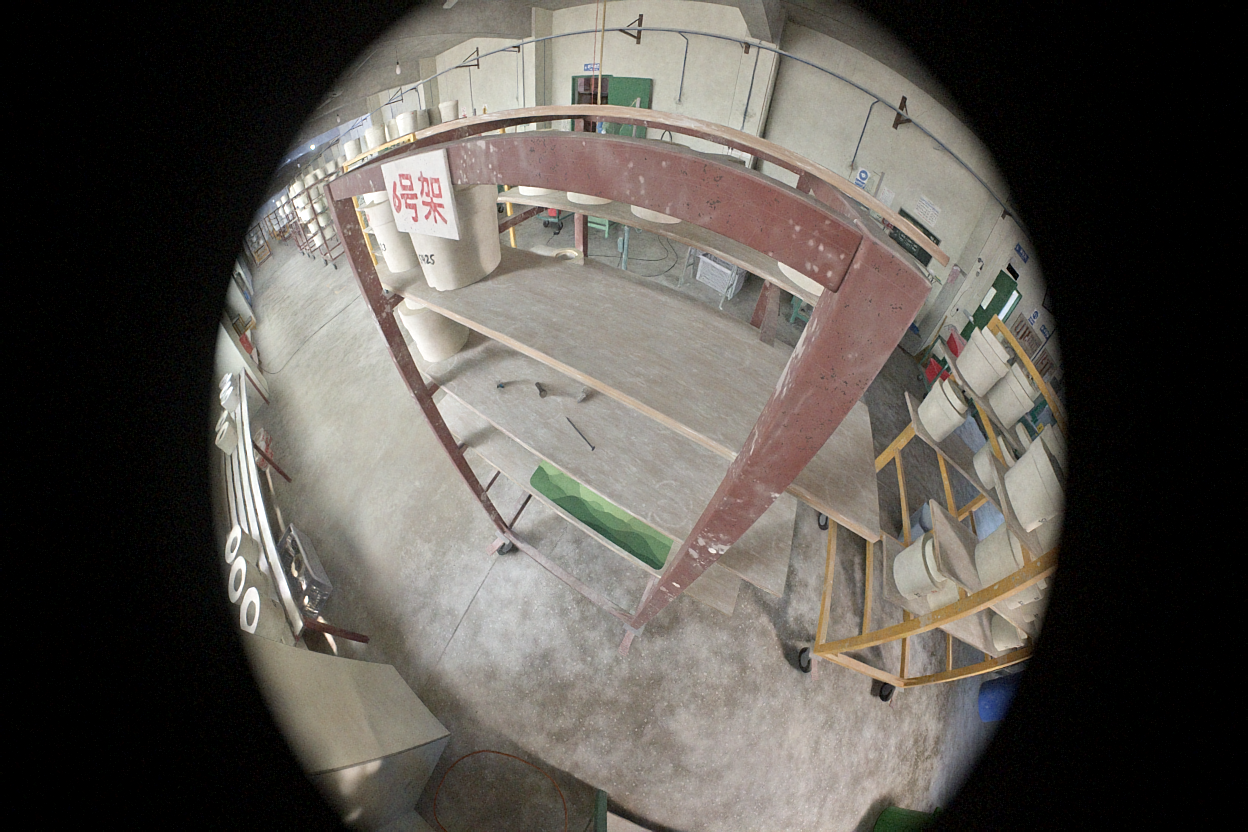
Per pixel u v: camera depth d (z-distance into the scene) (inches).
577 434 23.50
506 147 5.13
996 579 16.68
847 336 4.59
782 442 7.11
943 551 20.98
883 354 4.33
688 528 20.46
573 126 159.73
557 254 37.30
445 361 26.33
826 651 41.82
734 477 9.29
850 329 4.47
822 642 45.13
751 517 9.87
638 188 4.90
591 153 4.71
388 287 17.40
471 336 28.62
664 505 21.19
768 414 7.51
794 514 21.89
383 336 18.08
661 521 20.53
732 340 16.37
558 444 22.81
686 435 12.88
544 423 23.69
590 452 22.78
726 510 10.34
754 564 19.48
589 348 14.46
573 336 14.85
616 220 26.23
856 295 4.04
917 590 25.23
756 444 7.76
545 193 29.34
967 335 99.53
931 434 30.60
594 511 30.48
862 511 11.29
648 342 15.22
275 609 20.58
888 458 45.73
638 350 14.78
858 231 3.51
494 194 14.93
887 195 101.94
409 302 21.09
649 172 4.59
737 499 9.60
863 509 11.36
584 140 4.55
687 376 14.19
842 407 5.56
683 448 23.99
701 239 24.90
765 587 18.71
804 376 5.65
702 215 4.76
